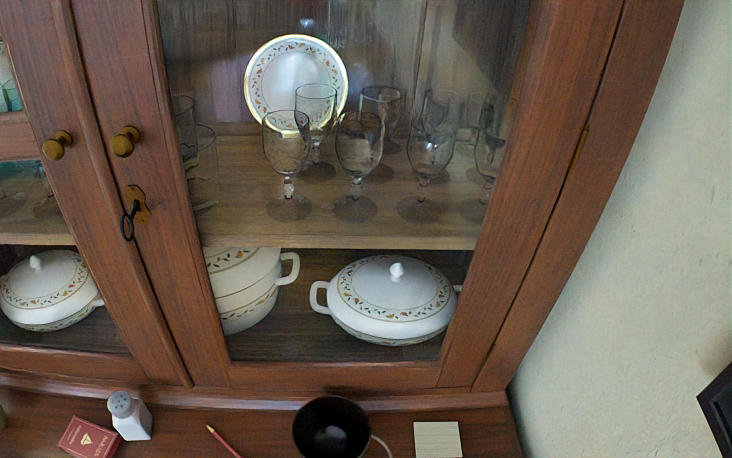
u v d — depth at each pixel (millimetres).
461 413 698
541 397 646
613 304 476
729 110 288
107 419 642
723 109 296
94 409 651
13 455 561
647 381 402
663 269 389
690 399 333
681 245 362
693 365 335
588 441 501
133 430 596
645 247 419
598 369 498
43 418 622
